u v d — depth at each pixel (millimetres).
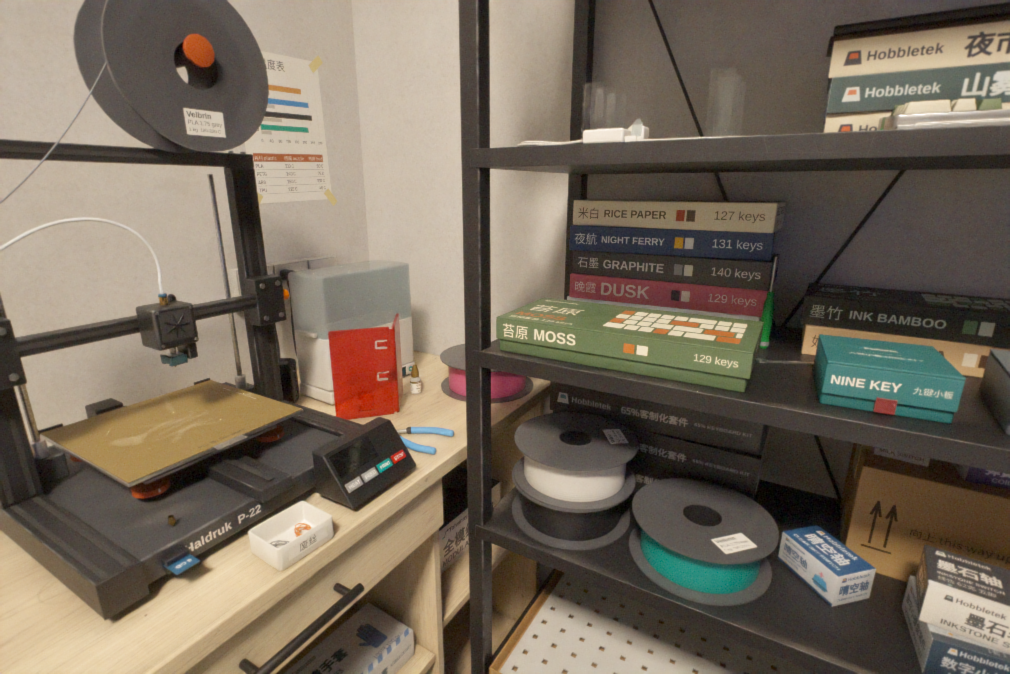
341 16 1199
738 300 791
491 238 1174
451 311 1284
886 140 463
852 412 549
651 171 835
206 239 1005
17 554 599
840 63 644
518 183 1107
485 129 685
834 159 492
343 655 868
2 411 583
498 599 1383
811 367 688
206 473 672
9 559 591
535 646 972
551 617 1037
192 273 991
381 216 1327
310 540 597
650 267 844
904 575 720
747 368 590
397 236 1316
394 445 759
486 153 672
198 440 666
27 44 745
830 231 841
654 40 907
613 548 789
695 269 808
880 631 641
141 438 672
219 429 697
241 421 721
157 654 471
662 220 818
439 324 1314
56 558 526
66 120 795
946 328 655
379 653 872
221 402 785
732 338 637
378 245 1356
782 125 840
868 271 828
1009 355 572
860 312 701
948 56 593
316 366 1002
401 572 929
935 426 517
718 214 771
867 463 721
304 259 1186
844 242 835
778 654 630
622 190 997
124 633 493
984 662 554
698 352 613
